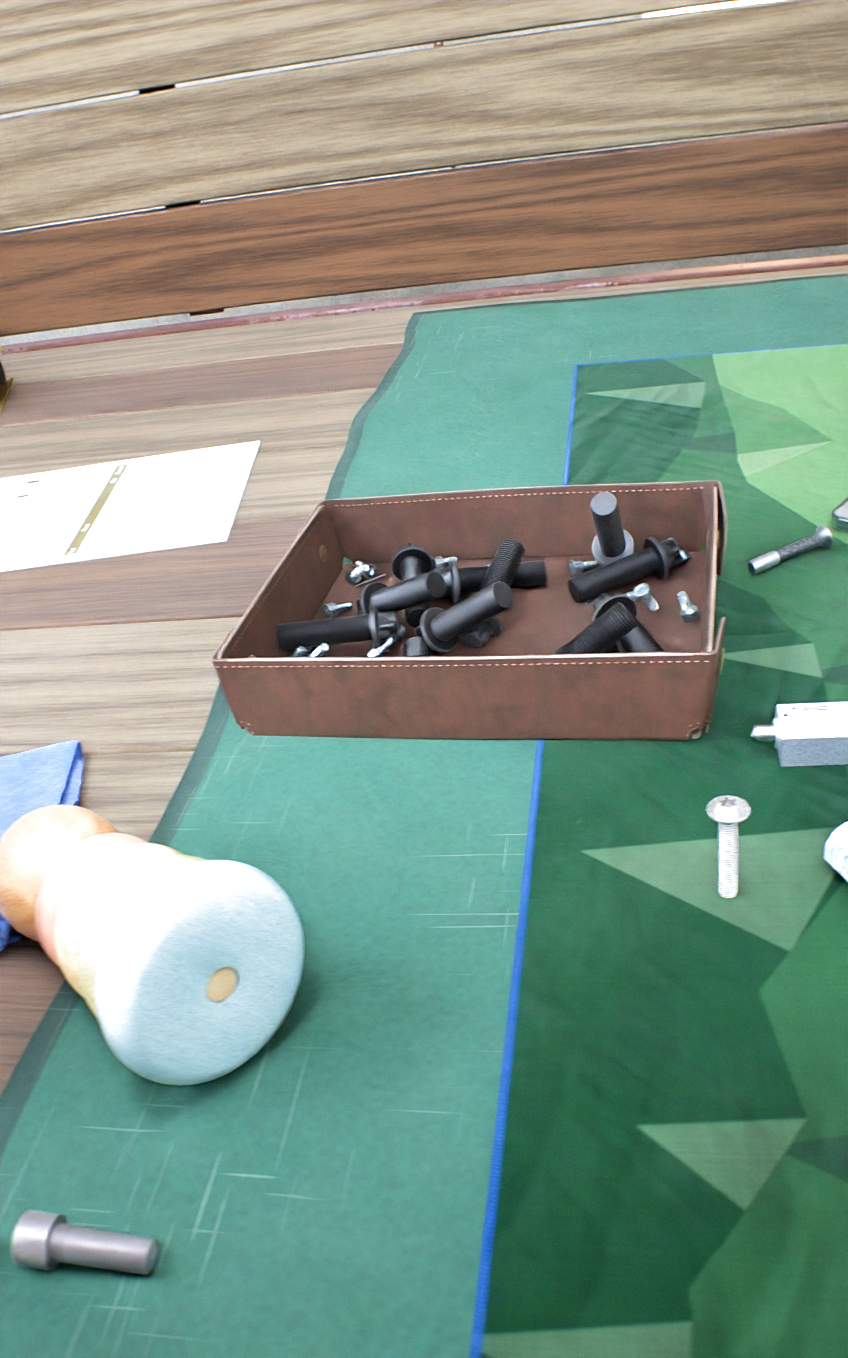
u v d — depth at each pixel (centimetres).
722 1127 39.4
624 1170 38.6
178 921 40.7
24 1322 36.9
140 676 72.4
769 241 129.6
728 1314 33.9
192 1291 37.1
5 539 94.9
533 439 96.1
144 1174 41.3
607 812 54.5
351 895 52.4
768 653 63.8
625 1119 40.3
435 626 66.9
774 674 62.0
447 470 93.0
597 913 49.1
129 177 136.7
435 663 58.9
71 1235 38.0
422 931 49.8
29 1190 41.3
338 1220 38.7
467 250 135.5
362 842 55.5
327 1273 37.1
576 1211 37.6
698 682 56.1
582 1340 33.9
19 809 60.7
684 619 66.8
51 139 135.6
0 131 136.0
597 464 89.5
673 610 68.4
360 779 59.7
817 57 118.8
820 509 77.7
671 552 70.5
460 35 123.1
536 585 73.1
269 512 91.4
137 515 94.8
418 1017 45.8
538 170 129.4
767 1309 33.8
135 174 136.4
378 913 51.2
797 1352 32.6
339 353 126.4
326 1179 40.1
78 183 138.0
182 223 138.8
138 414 118.6
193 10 125.7
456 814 56.2
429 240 135.5
